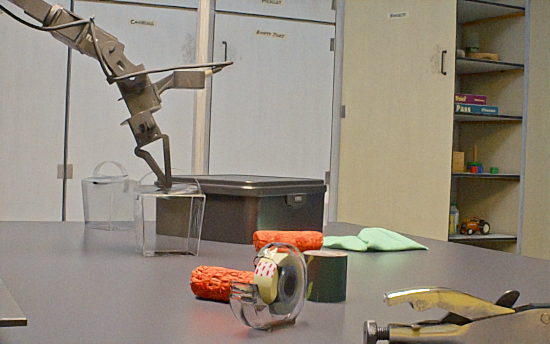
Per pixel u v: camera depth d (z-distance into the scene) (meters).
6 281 0.911
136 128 1.132
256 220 1.384
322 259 0.875
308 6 3.804
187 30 3.579
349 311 0.829
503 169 4.562
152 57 3.522
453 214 4.325
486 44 4.722
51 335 0.666
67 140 3.404
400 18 3.701
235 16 3.664
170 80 1.196
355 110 3.843
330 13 3.850
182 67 1.200
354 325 0.761
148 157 1.168
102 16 3.428
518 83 4.455
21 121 3.313
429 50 3.615
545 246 4.232
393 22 3.722
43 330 0.682
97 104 3.436
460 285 1.017
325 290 0.875
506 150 4.541
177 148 3.583
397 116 3.712
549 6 4.223
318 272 0.876
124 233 1.476
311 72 3.823
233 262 1.160
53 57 3.354
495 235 4.462
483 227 4.441
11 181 3.306
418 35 3.647
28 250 1.183
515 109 4.476
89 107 3.423
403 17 3.691
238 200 1.385
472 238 4.280
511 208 4.488
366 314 0.816
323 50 3.843
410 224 3.671
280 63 3.759
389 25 3.735
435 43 3.597
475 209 4.789
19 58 3.298
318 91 3.841
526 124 4.368
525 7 4.362
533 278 1.091
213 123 3.643
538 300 0.918
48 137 3.360
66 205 3.400
